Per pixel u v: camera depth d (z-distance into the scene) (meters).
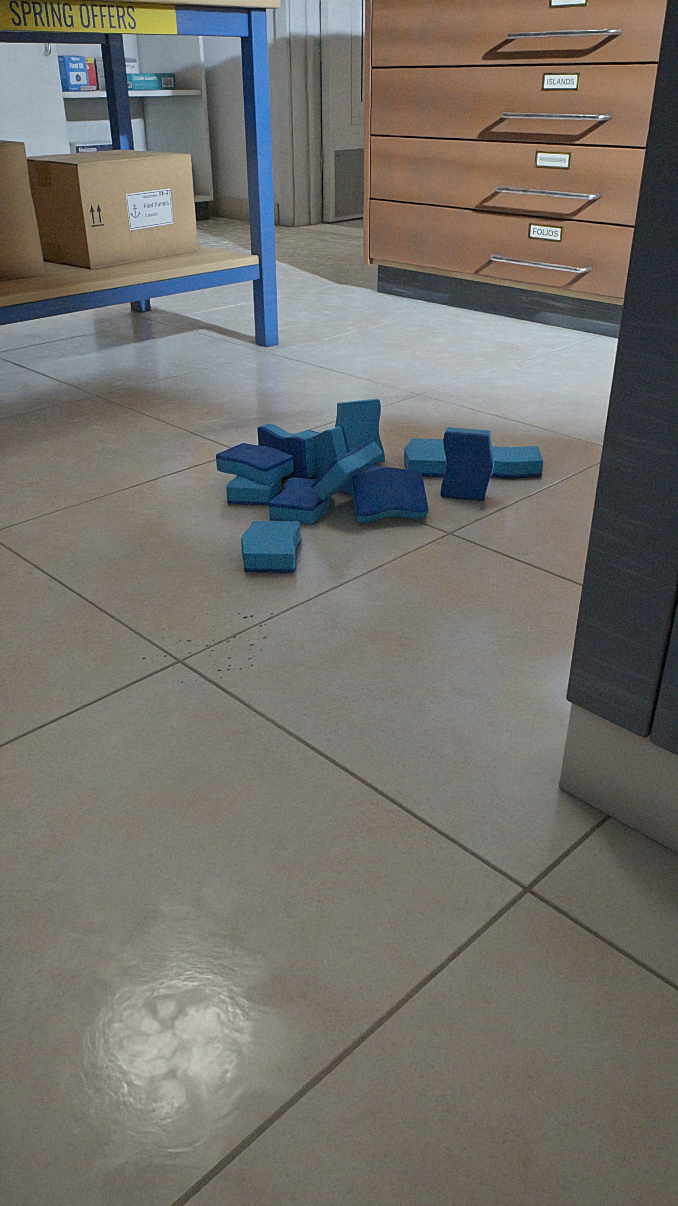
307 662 0.984
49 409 1.746
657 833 0.744
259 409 1.734
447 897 0.701
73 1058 0.588
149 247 1.989
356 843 0.751
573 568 1.166
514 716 0.898
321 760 0.843
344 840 0.754
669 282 0.565
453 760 0.841
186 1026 0.607
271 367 1.985
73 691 0.940
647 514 0.633
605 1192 0.515
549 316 2.289
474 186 2.265
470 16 2.115
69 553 1.215
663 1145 0.537
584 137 2.023
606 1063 0.582
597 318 2.198
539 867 0.727
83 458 1.518
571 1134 0.543
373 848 0.746
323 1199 0.513
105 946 0.664
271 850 0.745
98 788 0.812
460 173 2.281
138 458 1.516
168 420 1.683
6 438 1.606
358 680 0.954
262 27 1.832
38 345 2.165
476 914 0.687
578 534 1.252
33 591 1.125
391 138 2.392
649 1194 0.514
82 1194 0.516
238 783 0.816
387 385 1.865
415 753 0.850
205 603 1.097
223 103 3.888
